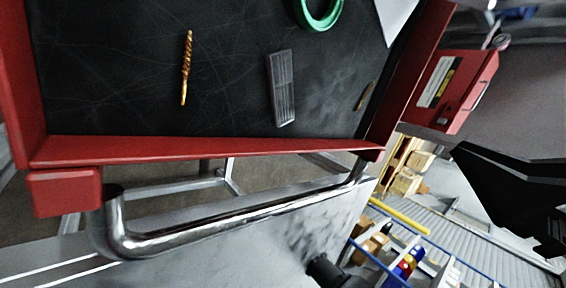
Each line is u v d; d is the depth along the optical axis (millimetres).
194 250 207
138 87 131
